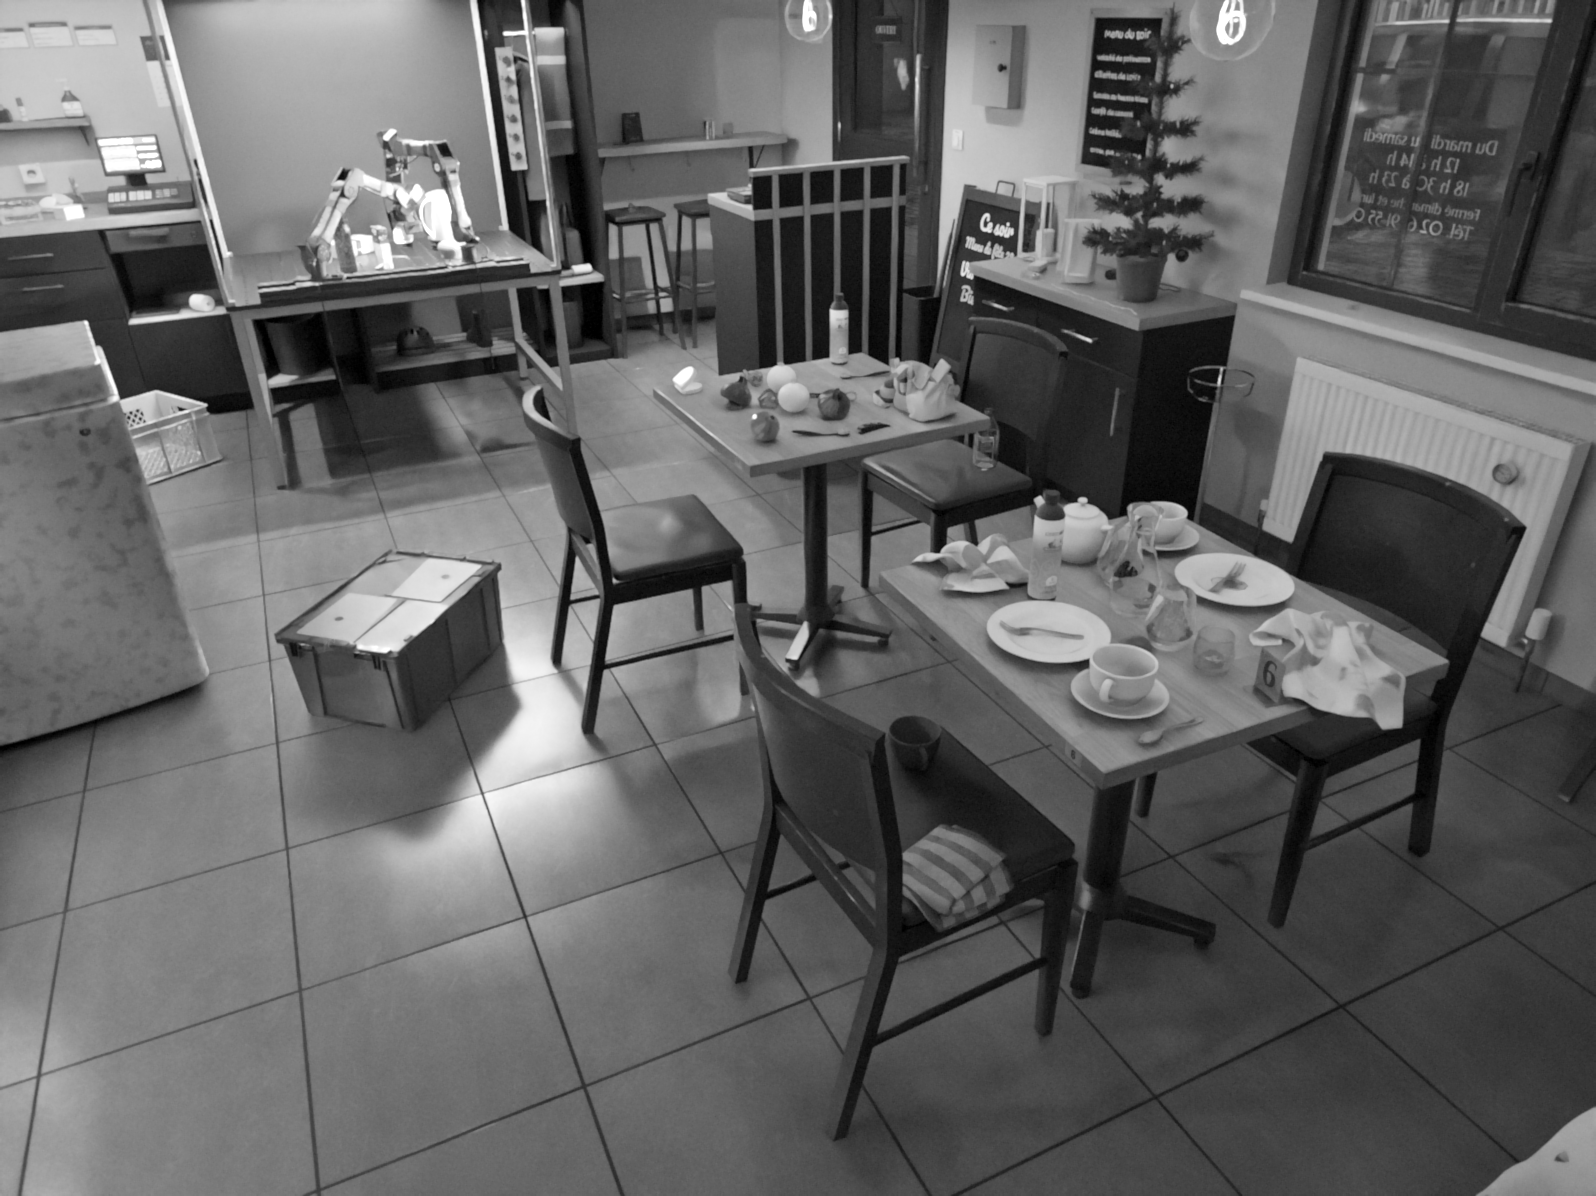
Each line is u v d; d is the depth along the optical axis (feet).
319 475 15.340
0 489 8.829
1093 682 5.585
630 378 18.970
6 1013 7.174
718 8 20.010
